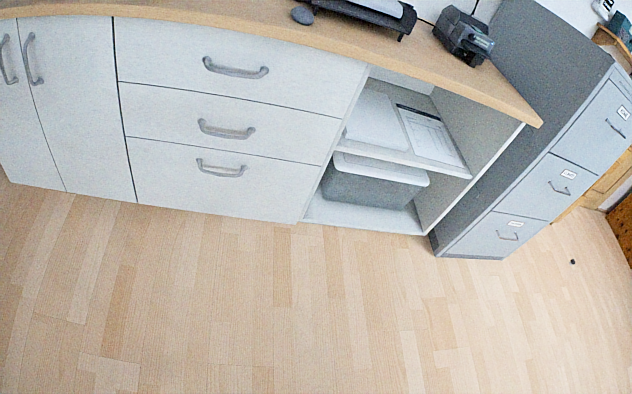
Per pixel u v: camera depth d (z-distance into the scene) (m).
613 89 0.603
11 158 0.731
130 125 0.713
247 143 0.797
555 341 1.175
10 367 0.536
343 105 0.723
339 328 0.974
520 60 0.896
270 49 0.601
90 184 0.865
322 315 0.988
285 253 1.097
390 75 1.232
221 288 0.944
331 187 1.246
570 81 0.697
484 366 1.010
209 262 0.987
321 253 1.142
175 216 1.052
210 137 0.771
